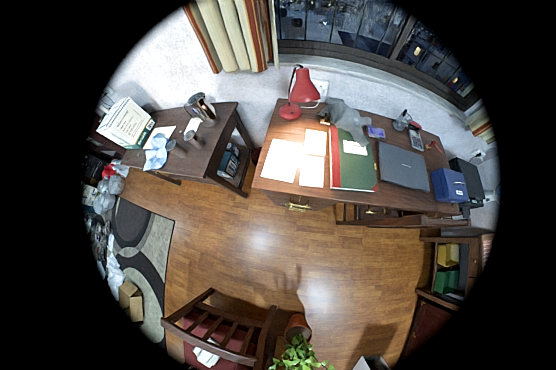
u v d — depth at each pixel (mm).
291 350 470
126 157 643
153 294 875
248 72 556
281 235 1156
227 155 991
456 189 415
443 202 486
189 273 1012
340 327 851
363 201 500
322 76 541
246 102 767
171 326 394
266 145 587
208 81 600
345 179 497
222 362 441
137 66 381
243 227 1178
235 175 1134
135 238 1079
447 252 837
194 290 956
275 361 430
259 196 1275
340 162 521
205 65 497
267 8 247
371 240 1121
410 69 449
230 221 1195
